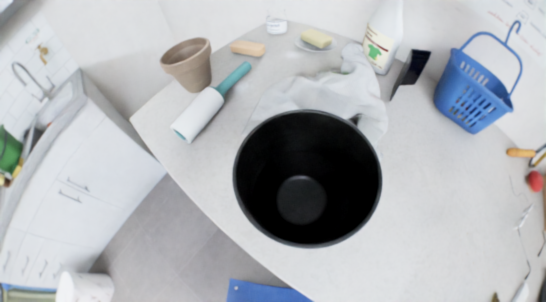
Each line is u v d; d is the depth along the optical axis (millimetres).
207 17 793
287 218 236
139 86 1199
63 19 449
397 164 269
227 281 916
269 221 214
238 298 852
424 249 197
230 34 807
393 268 192
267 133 191
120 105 1132
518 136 244
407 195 242
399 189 248
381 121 268
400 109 328
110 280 839
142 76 1176
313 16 497
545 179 167
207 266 963
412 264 190
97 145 681
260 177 235
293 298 842
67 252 625
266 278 922
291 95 302
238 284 897
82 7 510
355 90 244
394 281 183
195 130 296
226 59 444
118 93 1070
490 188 219
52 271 503
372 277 191
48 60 490
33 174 384
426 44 335
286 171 258
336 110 273
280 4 525
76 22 534
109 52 847
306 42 454
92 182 720
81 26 578
